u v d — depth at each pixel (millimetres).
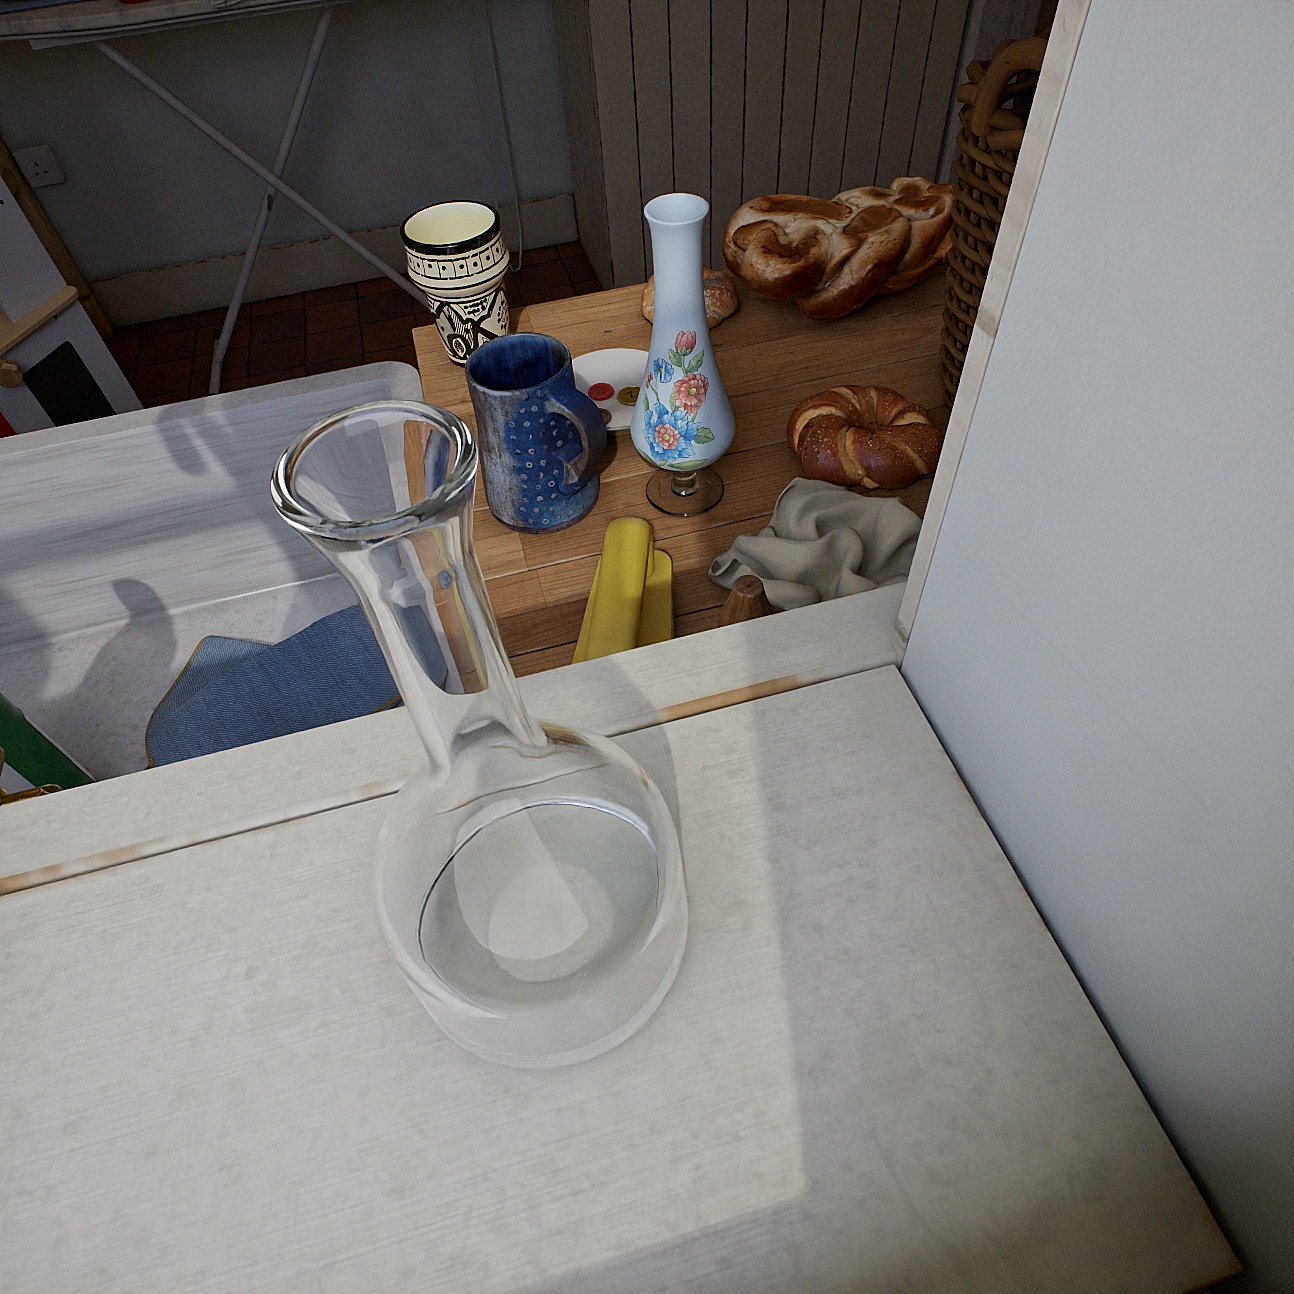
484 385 584
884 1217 176
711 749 249
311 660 842
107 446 768
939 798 235
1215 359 127
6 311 1512
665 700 260
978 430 193
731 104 2128
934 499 220
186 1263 178
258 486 838
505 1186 183
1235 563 132
